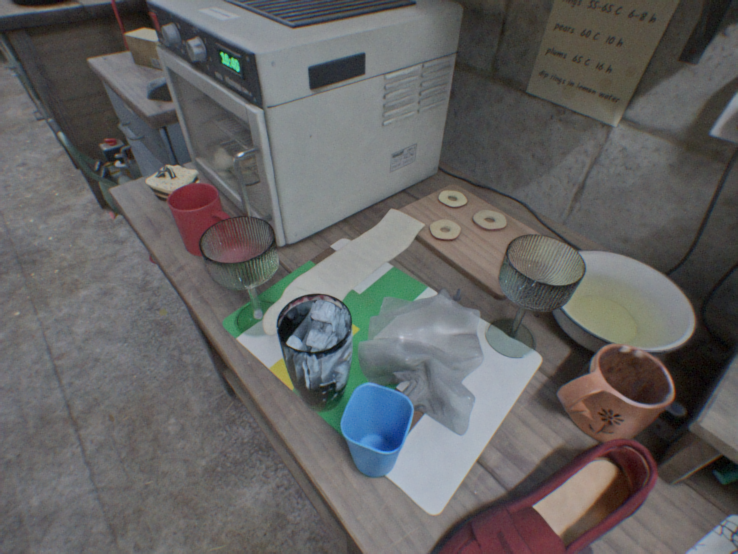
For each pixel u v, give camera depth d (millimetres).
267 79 510
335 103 597
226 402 1363
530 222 782
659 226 669
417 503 428
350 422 417
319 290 632
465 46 791
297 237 702
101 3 1644
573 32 632
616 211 712
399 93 666
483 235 726
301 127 582
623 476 424
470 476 452
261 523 1113
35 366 1449
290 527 1107
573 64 652
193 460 1228
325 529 1105
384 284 653
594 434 475
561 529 394
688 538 412
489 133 839
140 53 1104
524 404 514
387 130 701
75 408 1340
